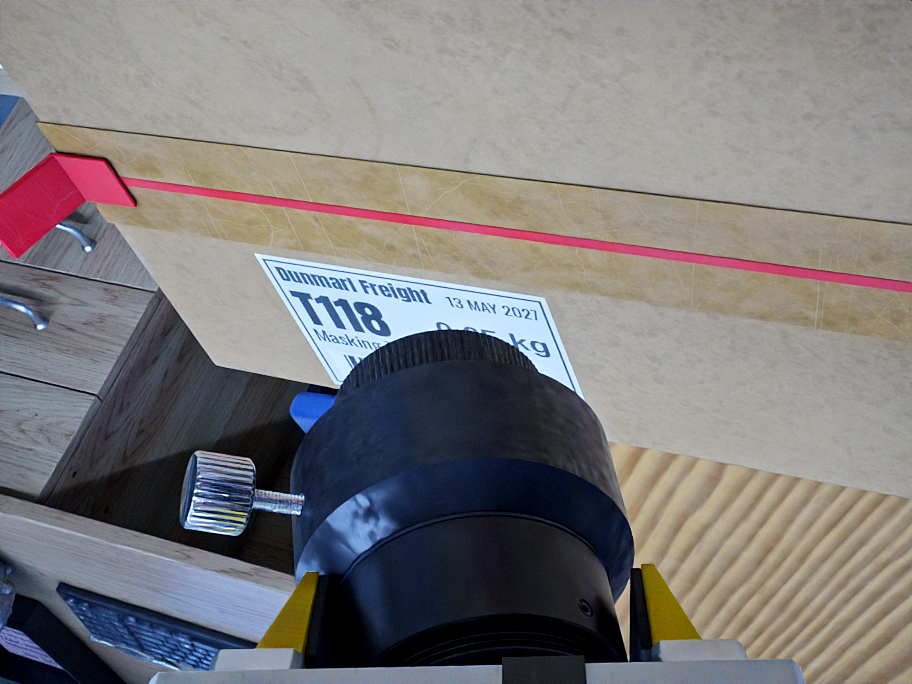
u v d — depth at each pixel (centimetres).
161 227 49.3
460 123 38.8
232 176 45.0
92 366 201.5
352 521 27.7
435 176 41.1
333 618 28.4
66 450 195.1
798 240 37.5
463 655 25.3
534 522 27.4
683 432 48.0
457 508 27.2
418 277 46.0
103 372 200.4
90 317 206.3
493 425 28.0
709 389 45.2
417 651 25.8
